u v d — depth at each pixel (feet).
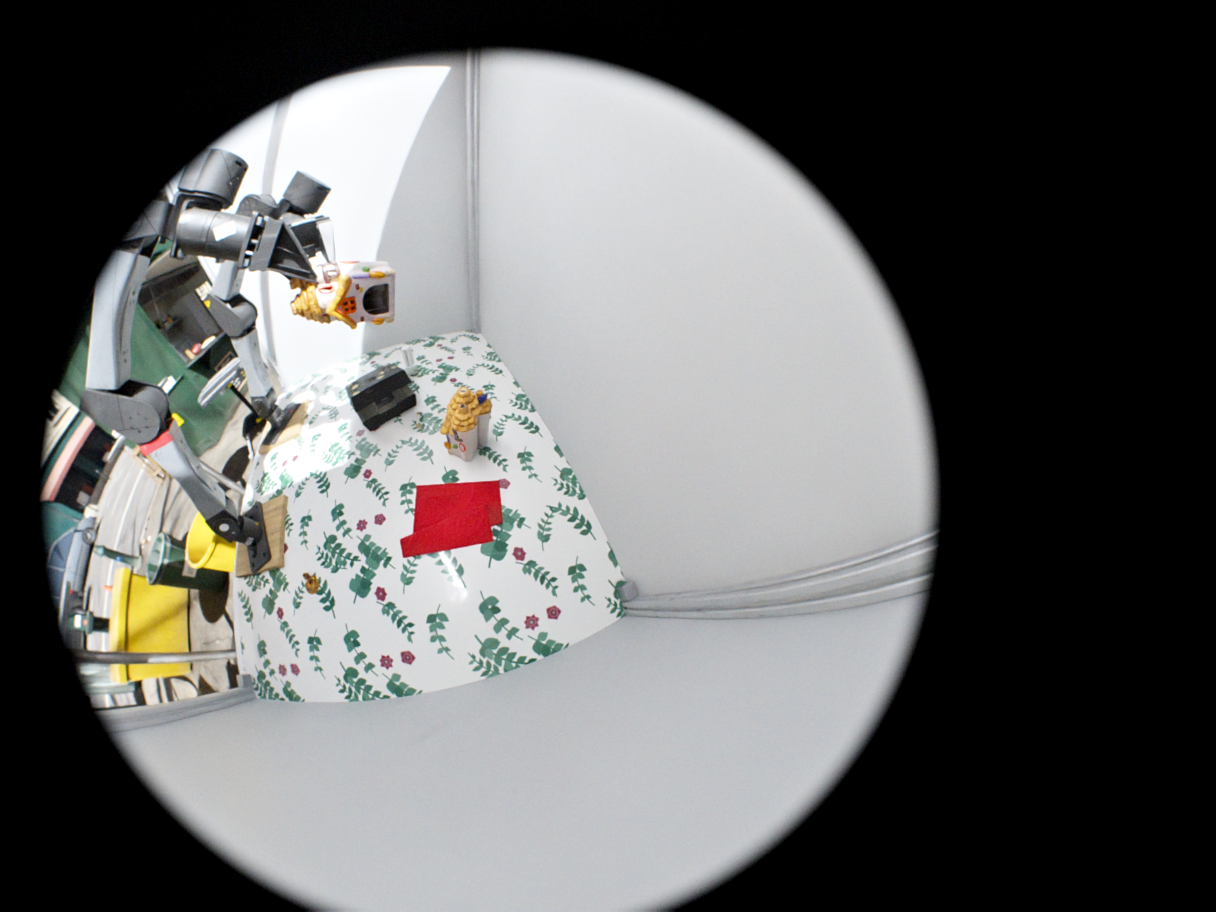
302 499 1.400
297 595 1.088
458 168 0.700
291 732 0.423
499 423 1.741
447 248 1.502
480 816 0.167
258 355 1.023
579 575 1.233
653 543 0.927
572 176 0.348
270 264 0.332
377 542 1.290
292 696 0.771
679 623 0.660
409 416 1.770
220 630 2.402
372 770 0.305
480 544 1.310
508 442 1.655
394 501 1.417
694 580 0.690
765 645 0.237
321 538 1.277
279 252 0.322
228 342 4.614
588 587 1.200
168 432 0.353
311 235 0.461
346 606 1.099
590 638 1.029
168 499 3.706
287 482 1.465
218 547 1.805
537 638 1.074
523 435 1.691
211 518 0.734
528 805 0.180
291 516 1.333
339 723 0.574
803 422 0.208
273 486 1.445
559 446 1.641
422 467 1.539
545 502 1.441
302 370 2.091
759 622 0.320
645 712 0.327
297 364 1.982
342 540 1.281
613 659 0.688
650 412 0.754
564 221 0.585
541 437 1.689
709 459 0.550
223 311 0.538
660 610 0.832
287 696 0.762
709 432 0.522
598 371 0.963
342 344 2.085
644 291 0.509
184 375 2.810
